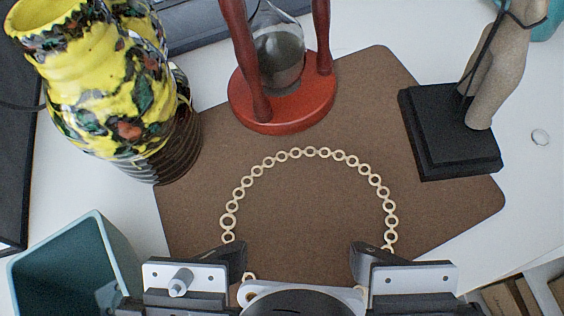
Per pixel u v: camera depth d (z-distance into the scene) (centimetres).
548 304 55.1
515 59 21.8
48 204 34.6
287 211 31.1
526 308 69.7
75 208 34.0
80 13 17.1
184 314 15.6
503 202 28.9
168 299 15.8
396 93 36.2
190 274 16.1
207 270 16.3
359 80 37.6
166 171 31.2
